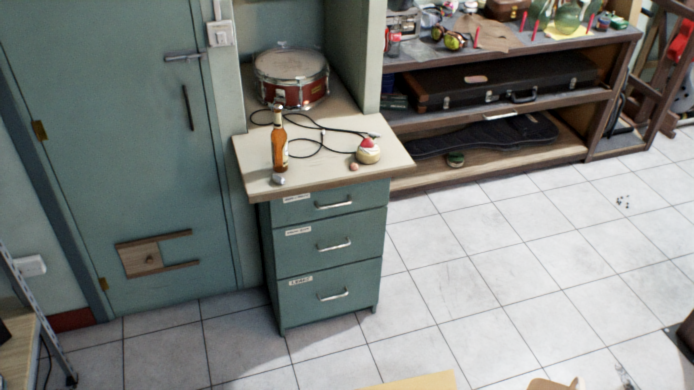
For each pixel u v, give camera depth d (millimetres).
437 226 2629
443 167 2830
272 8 2079
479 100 2591
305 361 2038
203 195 1907
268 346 2083
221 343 2087
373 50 1760
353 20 1826
